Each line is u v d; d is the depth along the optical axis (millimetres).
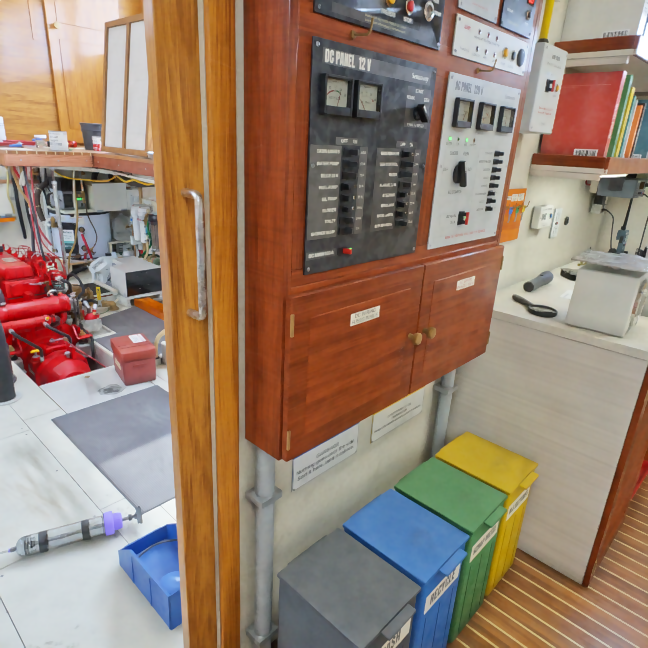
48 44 4285
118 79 3214
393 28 842
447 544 1144
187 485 957
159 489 1829
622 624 1410
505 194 1339
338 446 1272
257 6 729
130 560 1431
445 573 1067
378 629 936
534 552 1615
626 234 2248
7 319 2801
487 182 1236
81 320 3198
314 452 1202
